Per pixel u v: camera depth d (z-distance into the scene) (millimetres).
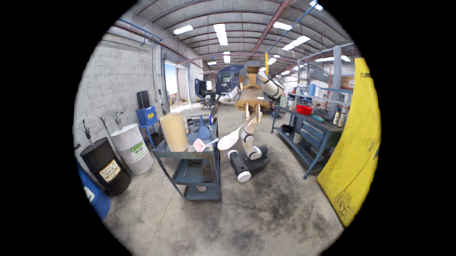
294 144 1572
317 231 288
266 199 871
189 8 2342
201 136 739
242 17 3709
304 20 2117
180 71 14089
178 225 567
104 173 450
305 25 2527
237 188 1076
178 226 556
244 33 6180
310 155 1183
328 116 994
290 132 1991
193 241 439
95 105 484
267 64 3370
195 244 413
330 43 2703
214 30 5575
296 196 794
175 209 738
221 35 6588
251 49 10124
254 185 1095
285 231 455
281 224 540
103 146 515
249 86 305
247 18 3792
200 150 565
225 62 15259
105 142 567
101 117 626
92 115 448
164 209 700
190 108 7619
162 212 656
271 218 636
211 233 542
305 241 265
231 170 1391
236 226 614
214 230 575
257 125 3218
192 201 879
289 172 1197
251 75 270
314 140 903
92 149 350
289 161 1428
